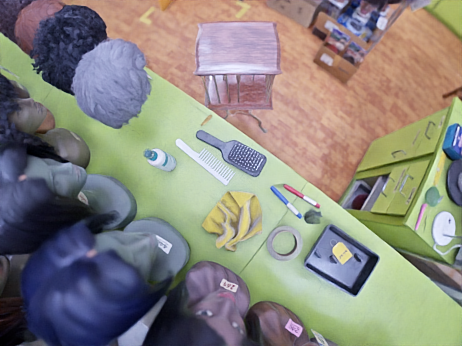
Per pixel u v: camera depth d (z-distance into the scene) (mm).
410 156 963
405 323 612
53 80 483
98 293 218
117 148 705
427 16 1787
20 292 363
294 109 1655
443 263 711
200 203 679
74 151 622
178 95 722
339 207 671
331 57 1518
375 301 629
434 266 992
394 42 1733
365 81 1680
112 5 1833
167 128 709
